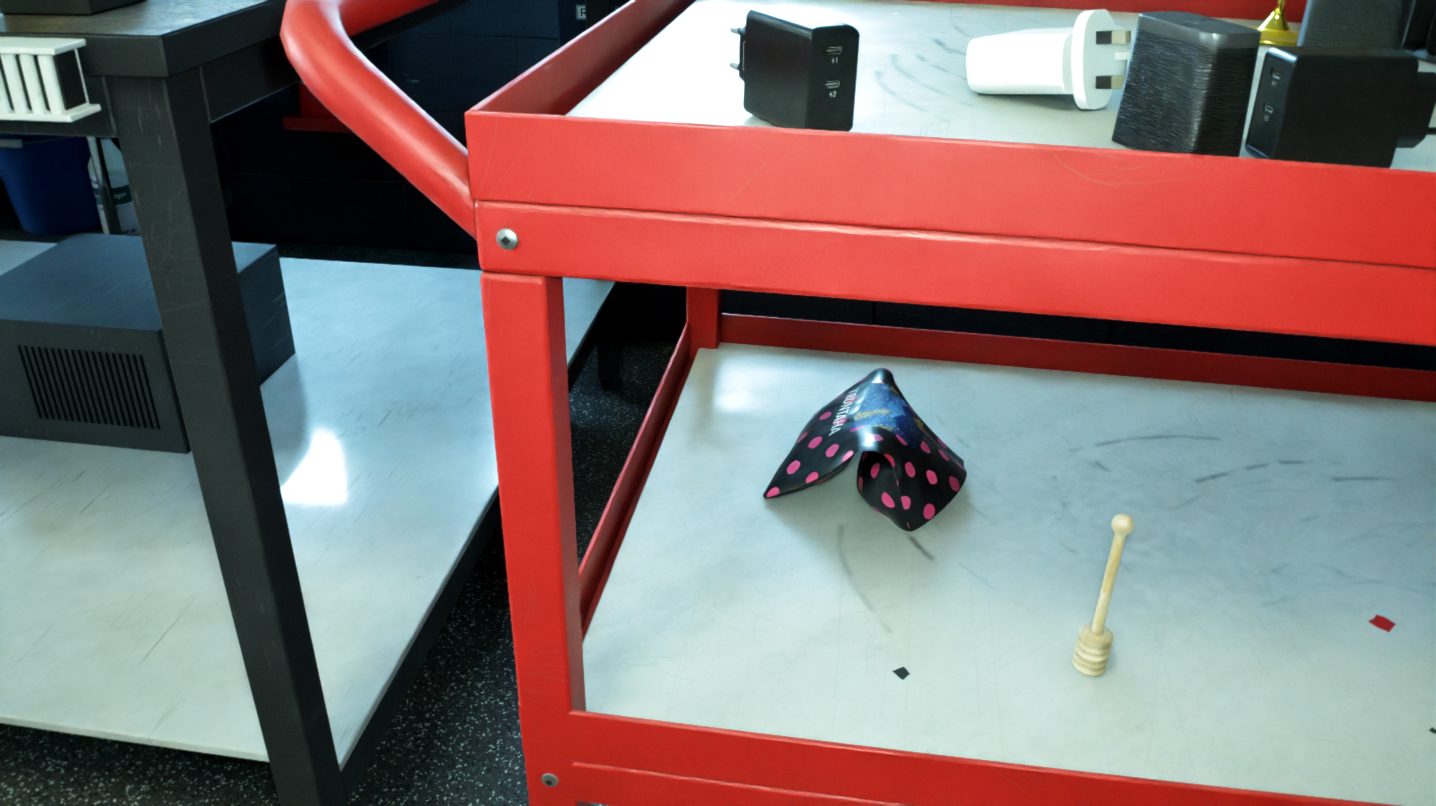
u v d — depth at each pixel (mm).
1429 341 428
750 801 604
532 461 520
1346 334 432
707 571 746
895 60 676
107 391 1454
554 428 512
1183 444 907
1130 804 564
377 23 536
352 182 2756
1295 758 603
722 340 1073
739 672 660
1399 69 460
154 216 723
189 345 767
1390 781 588
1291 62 461
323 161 2741
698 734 586
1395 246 413
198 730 1044
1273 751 608
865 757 576
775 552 767
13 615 1183
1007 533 791
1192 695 647
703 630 693
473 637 1521
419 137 474
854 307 2193
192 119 711
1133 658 675
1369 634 697
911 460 787
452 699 1415
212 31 707
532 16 2495
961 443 902
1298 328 434
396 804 1263
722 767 595
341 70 464
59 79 647
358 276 2050
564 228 462
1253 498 836
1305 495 841
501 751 1339
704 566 751
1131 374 1025
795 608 713
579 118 439
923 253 443
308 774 963
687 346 1038
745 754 588
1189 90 464
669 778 605
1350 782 588
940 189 430
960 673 662
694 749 592
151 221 725
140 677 1105
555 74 551
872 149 427
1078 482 853
